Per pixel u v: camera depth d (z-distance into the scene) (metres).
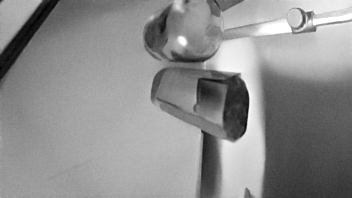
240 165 0.660
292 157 0.529
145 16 0.159
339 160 0.444
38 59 0.103
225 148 0.735
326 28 0.541
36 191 0.094
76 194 0.105
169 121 0.159
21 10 0.070
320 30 0.553
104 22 0.132
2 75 0.082
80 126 0.112
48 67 0.105
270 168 0.572
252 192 0.600
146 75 0.150
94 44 0.125
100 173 0.115
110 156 0.121
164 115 0.157
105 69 0.128
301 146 0.518
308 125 0.516
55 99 0.105
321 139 0.484
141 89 0.145
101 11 0.132
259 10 0.769
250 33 0.413
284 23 0.346
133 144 0.133
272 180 0.558
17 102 0.094
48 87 0.104
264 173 0.583
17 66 0.096
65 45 0.113
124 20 0.144
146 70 0.151
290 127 0.554
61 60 0.110
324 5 0.562
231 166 0.691
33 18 0.079
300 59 0.580
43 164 0.097
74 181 0.105
